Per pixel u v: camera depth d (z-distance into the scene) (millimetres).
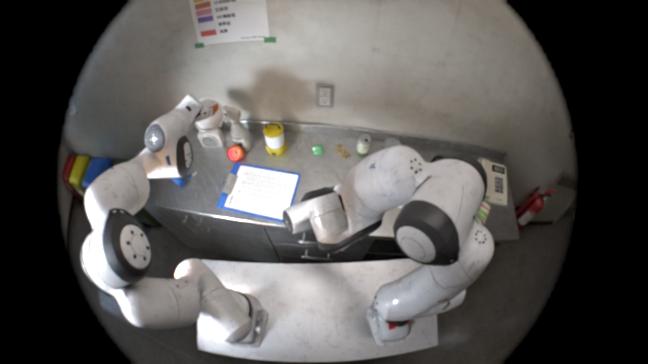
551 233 1752
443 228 312
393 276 938
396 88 963
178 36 807
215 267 951
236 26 787
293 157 1165
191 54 893
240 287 913
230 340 507
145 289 343
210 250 1630
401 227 352
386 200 436
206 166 1141
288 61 918
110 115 1222
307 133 1234
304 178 1108
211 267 950
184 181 1066
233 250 1511
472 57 754
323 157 1165
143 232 339
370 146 1200
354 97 1036
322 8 715
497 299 1513
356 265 966
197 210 1023
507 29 573
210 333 803
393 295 545
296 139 1220
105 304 1391
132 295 311
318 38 820
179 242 1803
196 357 1329
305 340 811
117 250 269
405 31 741
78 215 1842
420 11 659
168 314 361
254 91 1061
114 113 1207
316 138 1223
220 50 881
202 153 1181
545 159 1087
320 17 746
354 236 575
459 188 345
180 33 796
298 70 951
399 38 770
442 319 1496
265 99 1096
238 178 1102
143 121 1270
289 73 967
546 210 1586
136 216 1695
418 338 796
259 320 789
